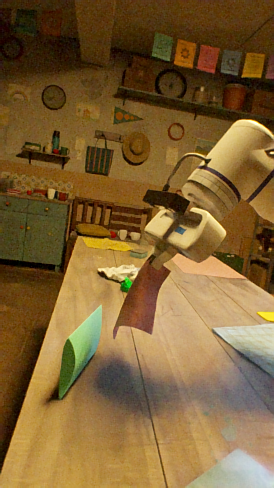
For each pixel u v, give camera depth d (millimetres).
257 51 3386
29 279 3420
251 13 2727
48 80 3838
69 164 4036
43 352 646
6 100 3811
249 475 423
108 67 3905
